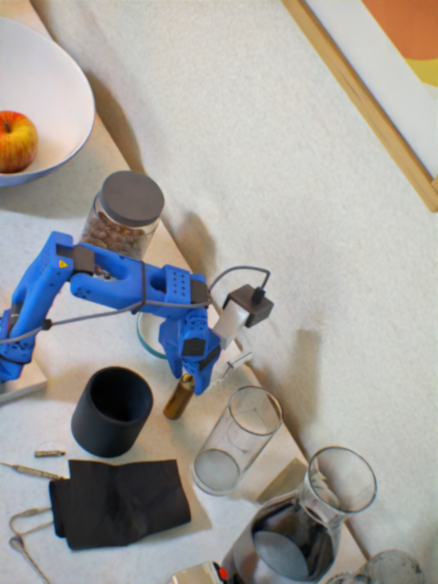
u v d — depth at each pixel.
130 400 1.528
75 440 1.505
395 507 1.520
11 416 1.517
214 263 1.725
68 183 1.758
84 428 1.478
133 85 1.793
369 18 1.345
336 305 1.523
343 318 1.518
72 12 1.888
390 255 1.422
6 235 1.672
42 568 1.419
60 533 1.446
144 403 1.501
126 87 1.810
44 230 1.697
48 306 1.371
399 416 1.474
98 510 1.457
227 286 1.711
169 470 1.518
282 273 1.600
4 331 1.437
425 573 1.503
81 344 1.609
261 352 1.680
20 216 1.698
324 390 1.583
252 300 1.478
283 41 1.492
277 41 1.501
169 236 1.760
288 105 1.512
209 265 1.737
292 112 1.508
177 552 1.482
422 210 1.362
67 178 1.763
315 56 1.450
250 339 1.695
